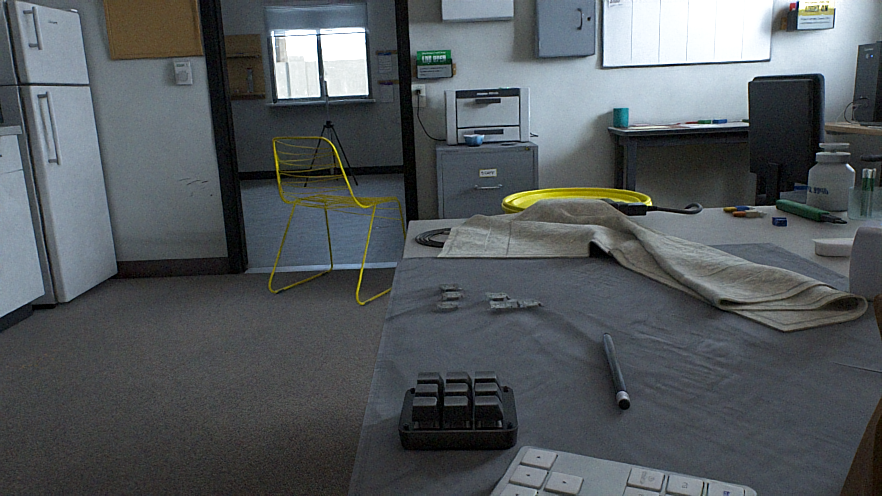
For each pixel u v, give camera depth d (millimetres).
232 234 3819
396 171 8267
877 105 3121
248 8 7849
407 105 3662
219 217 3803
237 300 3363
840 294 619
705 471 380
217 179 3756
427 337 604
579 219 1014
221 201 3783
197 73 3629
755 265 726
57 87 3302
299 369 2482
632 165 3432
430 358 557
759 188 3690
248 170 8267
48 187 3193
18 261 3060
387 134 8172
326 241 4626
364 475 391
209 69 3619
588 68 3625
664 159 3734
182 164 3737
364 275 3722
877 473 296
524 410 460
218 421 2108
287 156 8229
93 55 3608
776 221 994
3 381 2489
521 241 956
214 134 3695
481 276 792
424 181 3759
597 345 569
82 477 1824
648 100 3663
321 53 7995
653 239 852
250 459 1878
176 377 2458
